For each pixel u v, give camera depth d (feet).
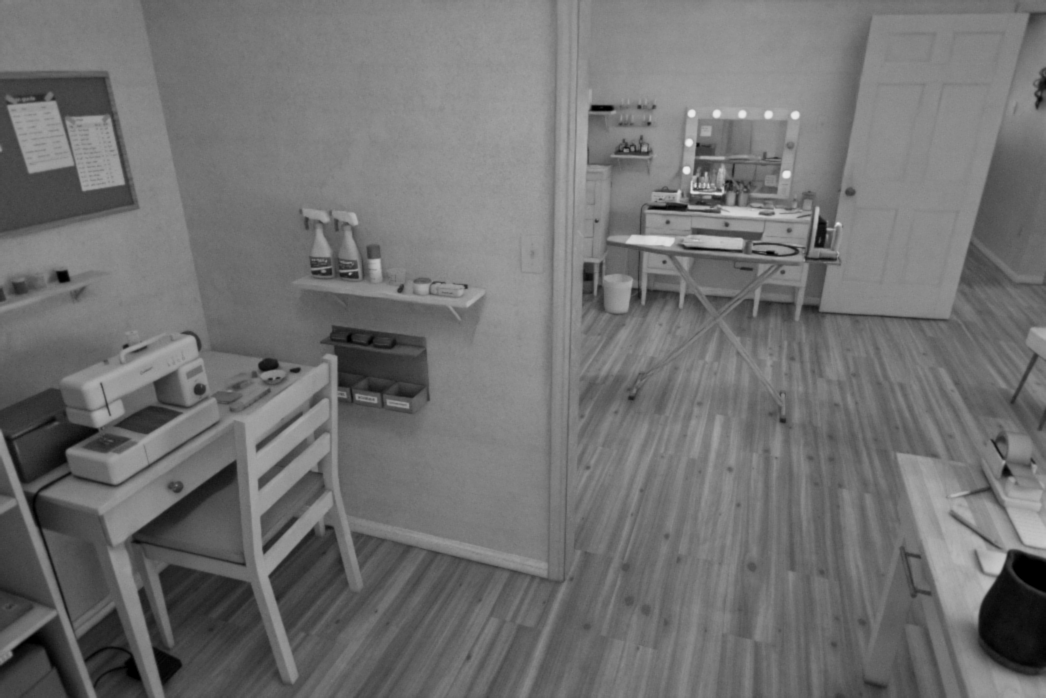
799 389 12.817
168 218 7.692
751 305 17.322
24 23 5.970
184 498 6.985
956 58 14.127
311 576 8.154
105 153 6.811
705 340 15.123
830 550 8.557
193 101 7.255
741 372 13.537
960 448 10.823
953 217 15.322
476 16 5.931
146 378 5.912
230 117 7.174
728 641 7.210
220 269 8.021
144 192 7.350
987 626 3.891
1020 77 20.843
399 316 7.412
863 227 15.771
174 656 7.052
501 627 7.401
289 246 7.554
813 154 15.982
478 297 6.754
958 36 13.977
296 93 6.805
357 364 7.841
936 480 5.621
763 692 6.621
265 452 5.951
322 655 7.057
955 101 14.424
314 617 7.546
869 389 12.806
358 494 8.672
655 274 18.367
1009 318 16.366
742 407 12.150
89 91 6.574
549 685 6.705
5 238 6.002
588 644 7.179
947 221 15.366
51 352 6.591
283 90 6.842
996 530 5.014
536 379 7.128
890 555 8.466
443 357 7.421
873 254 15.960
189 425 6.331
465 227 6.737
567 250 6.432
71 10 6.347
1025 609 3.702
